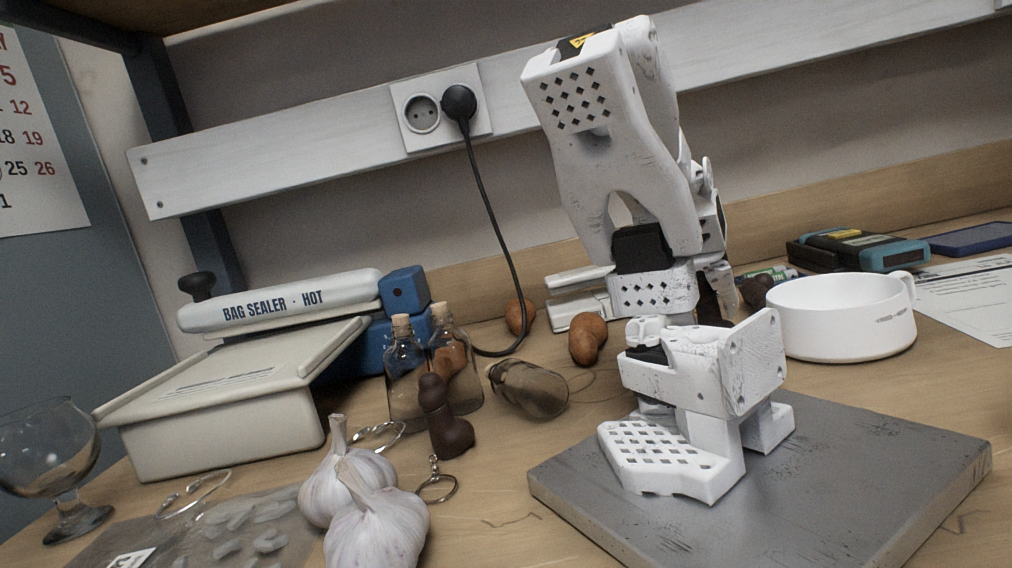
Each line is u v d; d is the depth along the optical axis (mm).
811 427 306
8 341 580
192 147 657
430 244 789
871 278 453
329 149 652
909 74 720
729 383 251
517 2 717
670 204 294
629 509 274
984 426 298
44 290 634
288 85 749
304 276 805
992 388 331
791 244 680
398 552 268
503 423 441
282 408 465
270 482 435
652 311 331
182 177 665
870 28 605
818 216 728
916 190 717
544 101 267
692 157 751
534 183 766
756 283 546
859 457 272
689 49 616
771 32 609
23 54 674
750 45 613
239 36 737
